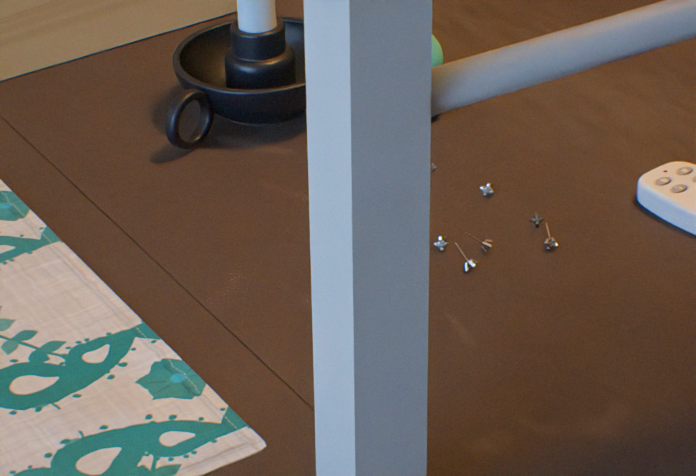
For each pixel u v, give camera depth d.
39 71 1.196
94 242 1.021
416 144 0.715
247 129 1.121
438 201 1.043
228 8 1.254
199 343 0.937
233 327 0.947
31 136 1.124
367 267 0.731
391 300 0.745
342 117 0.699
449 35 1.218
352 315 0.740
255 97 1.085
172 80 1.179
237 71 1.114
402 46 0.690
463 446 0.860
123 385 0.908
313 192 0.740
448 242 0.997
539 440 0.862
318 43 0.700
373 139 0.703
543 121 1.116
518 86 0.733
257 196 1.055
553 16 1.236
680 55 1.181
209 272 0.991
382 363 0.759
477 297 0.962
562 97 1.140
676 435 0.861
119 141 1.115
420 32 0.691
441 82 0.715
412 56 0.694
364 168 0.707
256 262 0.998
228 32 1.164
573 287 0.966
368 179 0.711
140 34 1.226
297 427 0.877
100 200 1.058
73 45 1.203
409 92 0.701
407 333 0.758
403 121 0.706
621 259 0.987
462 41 1.210
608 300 0.955
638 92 1.142
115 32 1.215
